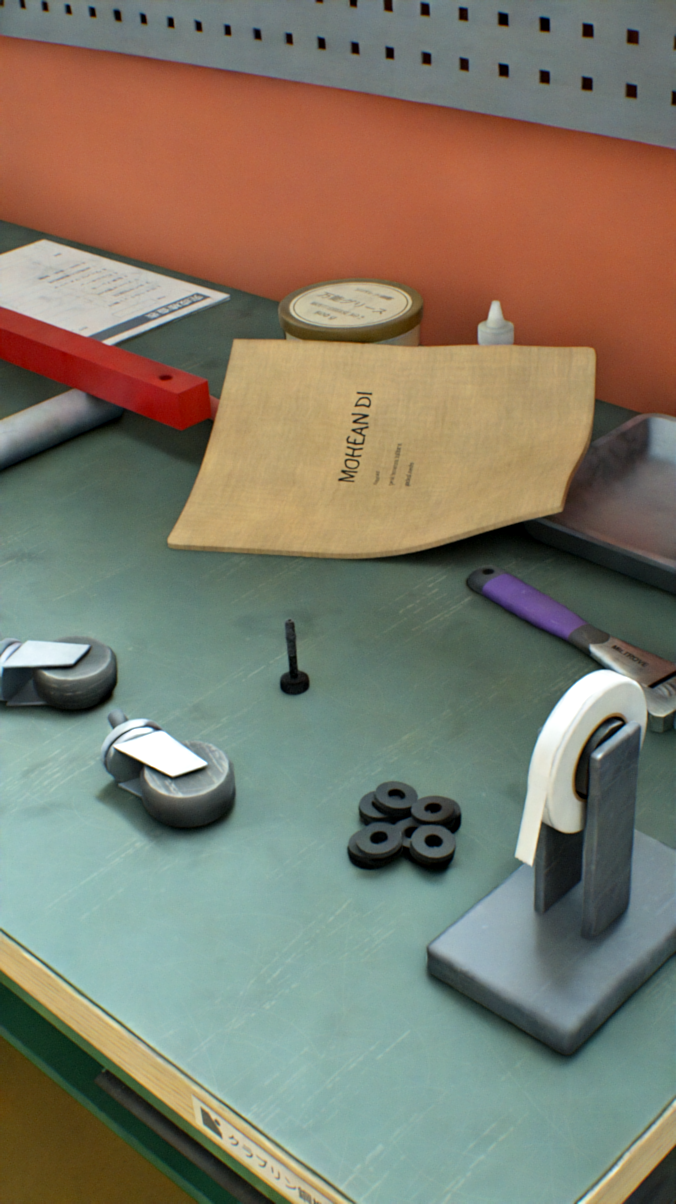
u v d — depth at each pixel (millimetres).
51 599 1000
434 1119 628
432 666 911
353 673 909
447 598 975
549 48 1082
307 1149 618
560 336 1214
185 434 1201
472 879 752
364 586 992
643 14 1017
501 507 999
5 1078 1671
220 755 805
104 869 773
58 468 1163
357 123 1268
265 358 1161
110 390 1170
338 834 786
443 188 1233
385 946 716
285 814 802
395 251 1302
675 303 1123
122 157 1508
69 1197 1531
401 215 1279
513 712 867
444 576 998
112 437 1204
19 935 734
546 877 690
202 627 961
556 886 701
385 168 1268
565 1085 639
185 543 1045
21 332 1233
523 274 1214
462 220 1234
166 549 1048
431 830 764
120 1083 1415
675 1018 667
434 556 1020
